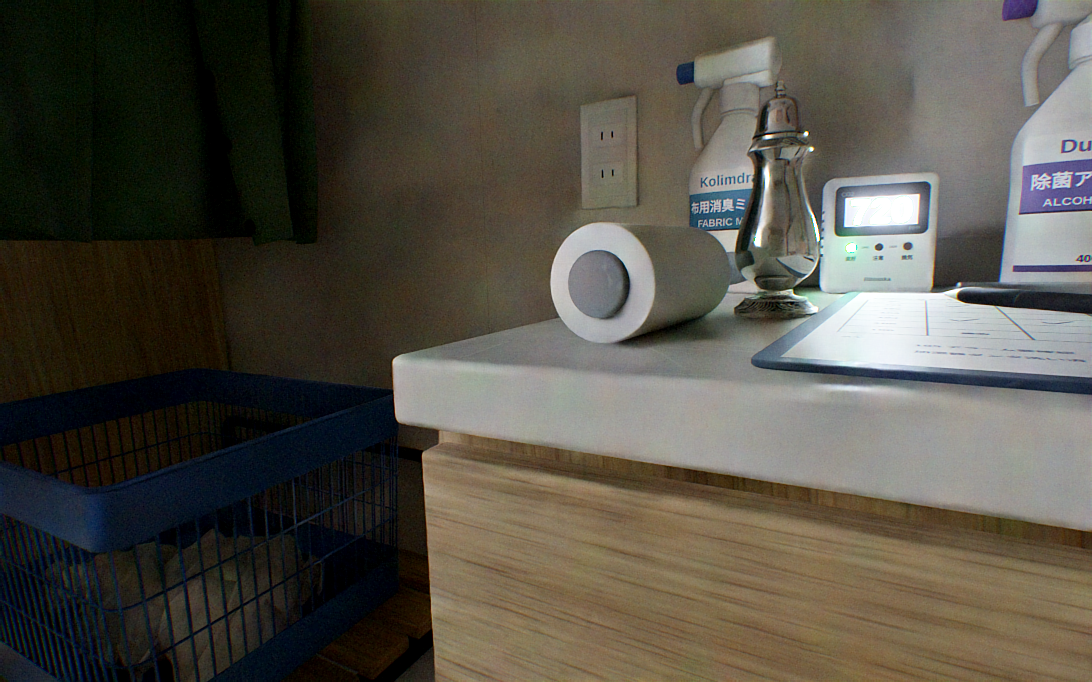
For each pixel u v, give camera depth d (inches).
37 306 32.74
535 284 28.95
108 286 35.76
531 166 28.15
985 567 5.80
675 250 10.06
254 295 40.37
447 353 9.27
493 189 29.42
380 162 32.93
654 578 7.66
